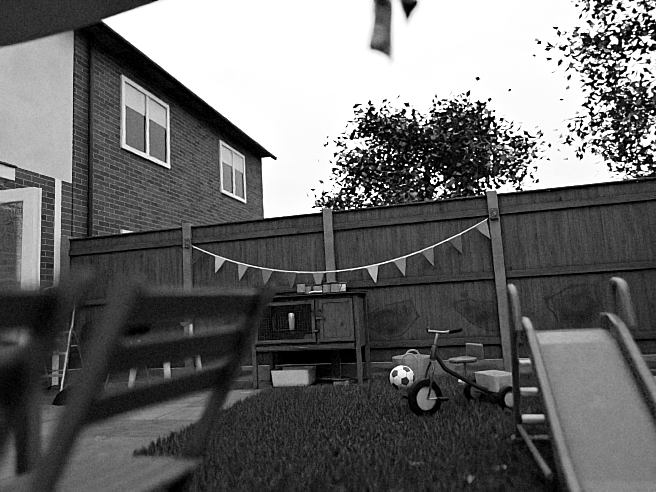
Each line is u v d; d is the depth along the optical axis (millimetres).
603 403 1786
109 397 791
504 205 4949
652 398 1713
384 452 2448
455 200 5079
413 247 5132
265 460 2405
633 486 1513
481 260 4947
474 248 4976
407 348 5033
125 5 1649
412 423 2996
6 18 1655
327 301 4653
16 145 5699
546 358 2021
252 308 1119
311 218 5454
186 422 3483
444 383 4252
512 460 2270
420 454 2365
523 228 4880
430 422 3015
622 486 1519
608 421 1721
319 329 4663
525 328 2128
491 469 2108
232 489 2052
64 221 6307
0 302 504
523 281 4823
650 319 4512
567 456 1584
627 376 1866
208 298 932
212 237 5711
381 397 3852
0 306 506
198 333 957
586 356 1988
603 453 1626
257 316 1120
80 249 6158
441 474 2163
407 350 5031
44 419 3885
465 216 5012
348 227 5311
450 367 4884
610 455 1615
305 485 2017
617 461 1593
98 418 788
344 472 2204
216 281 5661
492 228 4905
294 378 4769
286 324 5163
